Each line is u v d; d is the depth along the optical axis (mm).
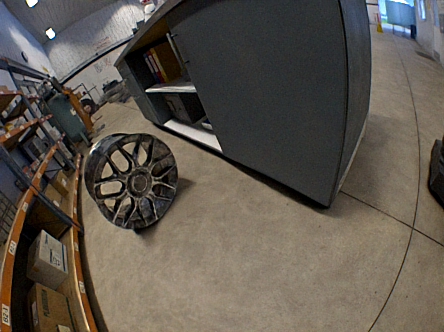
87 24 5399
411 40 3183
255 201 880
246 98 563
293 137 522
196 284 658
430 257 289
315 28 243
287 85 408
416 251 356
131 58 1218
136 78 1335
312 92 365
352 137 500
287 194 843
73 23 4779
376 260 448
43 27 2962
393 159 700
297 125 477
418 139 682
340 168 484
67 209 1224
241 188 969
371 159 772
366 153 813
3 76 917
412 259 349
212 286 635
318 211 717
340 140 388
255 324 470
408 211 488
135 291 685
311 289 498
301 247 636
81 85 6437
